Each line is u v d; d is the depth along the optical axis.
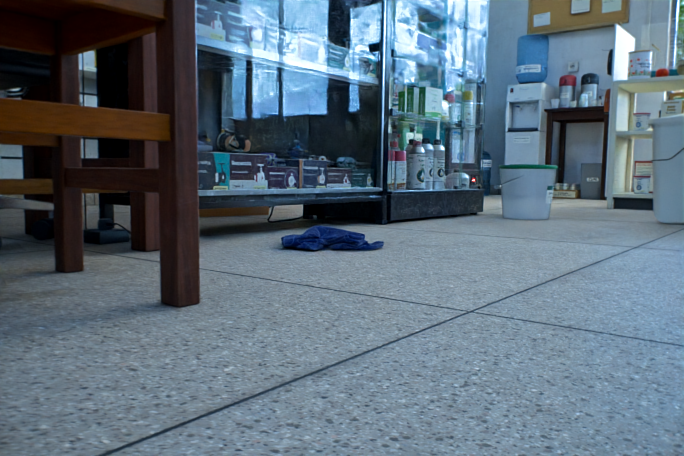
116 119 0.740
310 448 0.405
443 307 0.840
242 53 1.653
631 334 0.713
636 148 5.142
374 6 2.189
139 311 0.791
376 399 0.494
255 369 0.565
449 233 1.917
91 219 2.247
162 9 0.783
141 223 1.372
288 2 2.256
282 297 0.893
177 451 0.397
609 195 3.586
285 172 1.847
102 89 1.688
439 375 0.556
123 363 0.577
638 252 1.501
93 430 0.428
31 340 0.650
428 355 0.617
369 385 0.527
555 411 0.475
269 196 1.755
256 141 2.172
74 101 1.060
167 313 0.782
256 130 2.169
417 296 0.915
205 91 1.991
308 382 0.532
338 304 0.851
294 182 1.882
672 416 0.469
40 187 1.296
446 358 0.608
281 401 0.487
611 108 3.550
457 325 0.742
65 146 1.053
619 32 3.572
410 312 0.808
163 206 0.819
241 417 0.454
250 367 0.570
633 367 0.589
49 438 0.414
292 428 0.436
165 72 0.799
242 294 0.910
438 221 2.408
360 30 2.231
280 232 1.866
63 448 0.400
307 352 0.621
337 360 0.596
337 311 0.808
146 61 1.337
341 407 0.476
